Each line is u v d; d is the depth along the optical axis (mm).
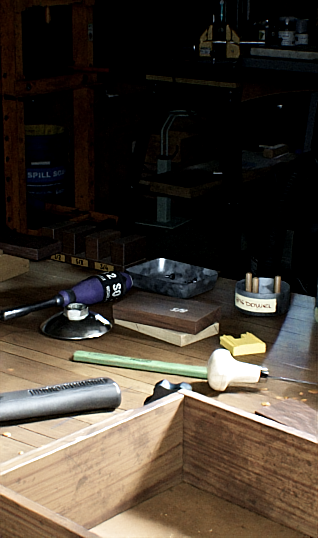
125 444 826
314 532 803
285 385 1099
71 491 793
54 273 1451
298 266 3099
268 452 818
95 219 5227
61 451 777
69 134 5649
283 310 1299
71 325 1224
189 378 1115
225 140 3909
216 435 851
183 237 4945
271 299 1286
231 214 3907
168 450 865
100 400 1029
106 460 814
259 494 833
